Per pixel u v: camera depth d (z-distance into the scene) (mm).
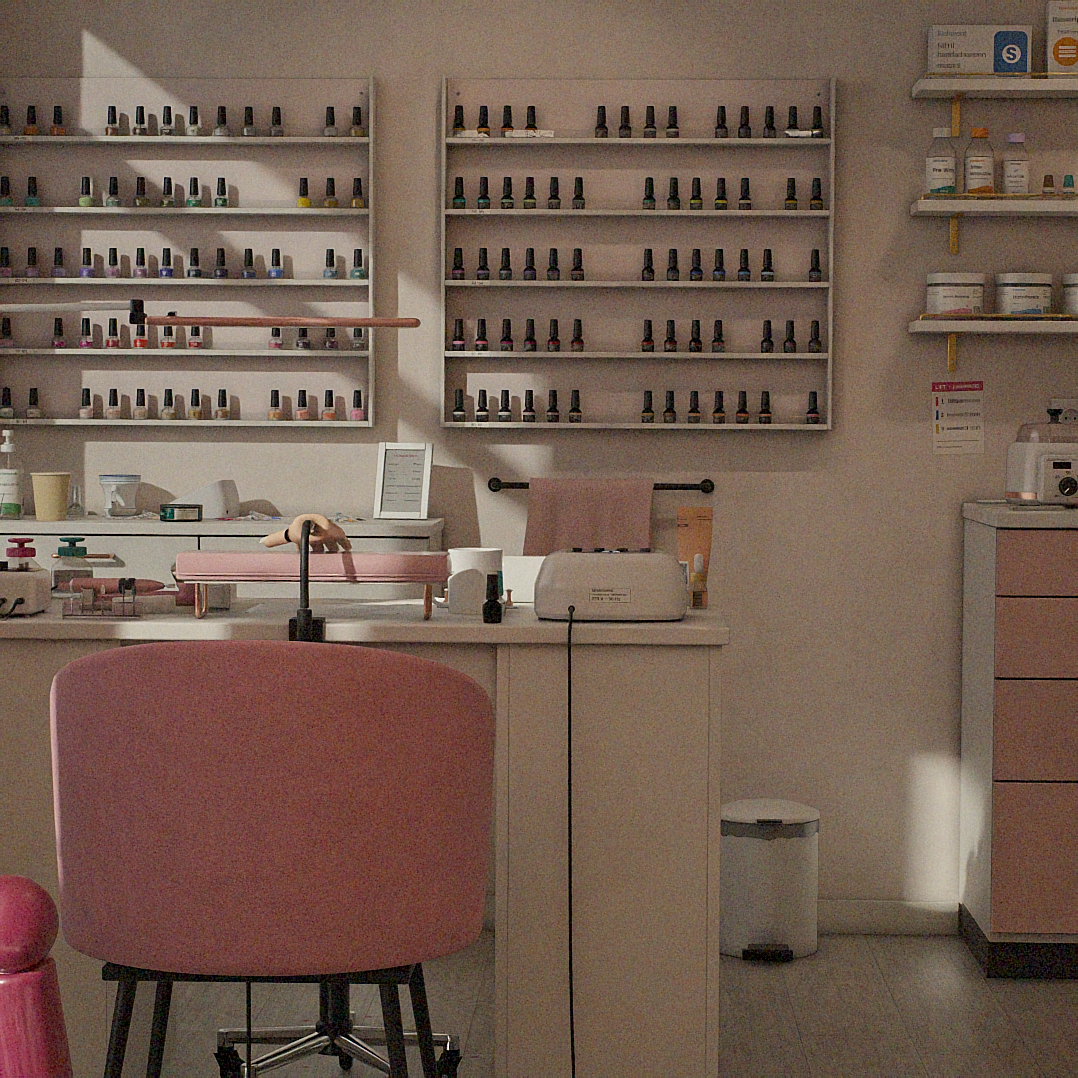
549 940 3662
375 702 3084
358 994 4761
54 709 3221
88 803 3149
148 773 3085
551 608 3700
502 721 3649
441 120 5295
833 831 5341
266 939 3079
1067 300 5181
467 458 5328
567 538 5257
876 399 5293
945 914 5330
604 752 3646
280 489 5345
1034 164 5258
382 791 3100
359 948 3108
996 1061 4303
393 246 5311
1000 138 5258
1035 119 5253
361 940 3107
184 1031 4472
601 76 5279
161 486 5353
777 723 5334
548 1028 3669
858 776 5334
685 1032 3662
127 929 3125
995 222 5267
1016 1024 4564
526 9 5277
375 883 3108
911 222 5273
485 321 5280
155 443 5349
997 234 5268
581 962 3662
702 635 3618
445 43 5287
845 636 5320
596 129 5244
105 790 3124
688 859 3649
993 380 5283
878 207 5273
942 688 5319
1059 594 4827
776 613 5323
